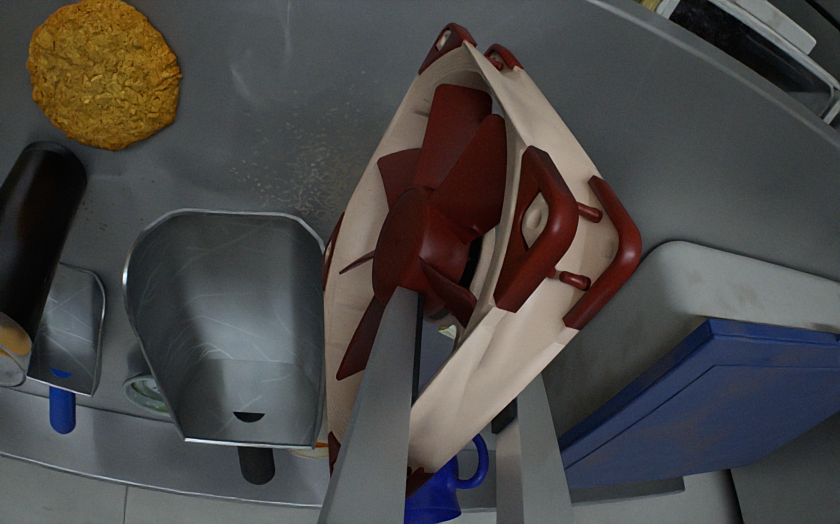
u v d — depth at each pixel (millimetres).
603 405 394
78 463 518
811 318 402
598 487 771
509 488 125
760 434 509
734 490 889
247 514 592
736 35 738
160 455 572
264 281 399
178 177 311
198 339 446
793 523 682
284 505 601
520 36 261
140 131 267
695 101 298
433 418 136
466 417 138
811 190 370
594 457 454
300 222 343
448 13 248
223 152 301
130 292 312
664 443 456
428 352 506
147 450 569
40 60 217
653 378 346
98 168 295
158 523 538
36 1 199
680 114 306
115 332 440
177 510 559
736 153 334
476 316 118
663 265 395
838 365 386
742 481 815
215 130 288
